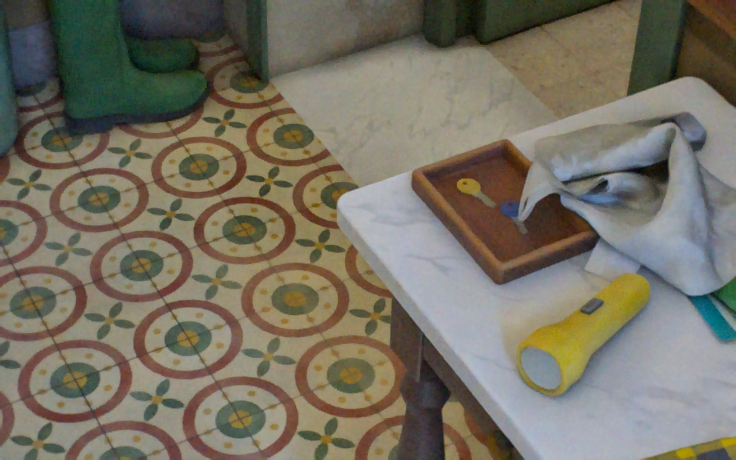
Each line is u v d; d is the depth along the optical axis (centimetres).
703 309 143.3
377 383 242.4
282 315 253.3
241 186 278.0
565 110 297.7
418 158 285.3
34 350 245.9
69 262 261.7
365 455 231.2
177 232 268.2
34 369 242.8
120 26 277.7
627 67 309.1
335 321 252.6
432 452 172.2
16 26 290.0
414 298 144.0
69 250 264.0
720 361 138.6
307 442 232.8
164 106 290.2
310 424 235.6
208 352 246.6
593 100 300.4
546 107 298.2
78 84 280.5
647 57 180.4
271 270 261.4
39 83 300.4
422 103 298.2
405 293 145.1
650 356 138.9
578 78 305.8
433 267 147.1
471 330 140.8
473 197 154.2
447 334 140.4
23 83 298.7
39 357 244.8
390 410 238.1
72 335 248.7
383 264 147.8
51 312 252.5
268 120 293.0
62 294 255.8
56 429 233.5
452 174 156.7
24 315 251.8
